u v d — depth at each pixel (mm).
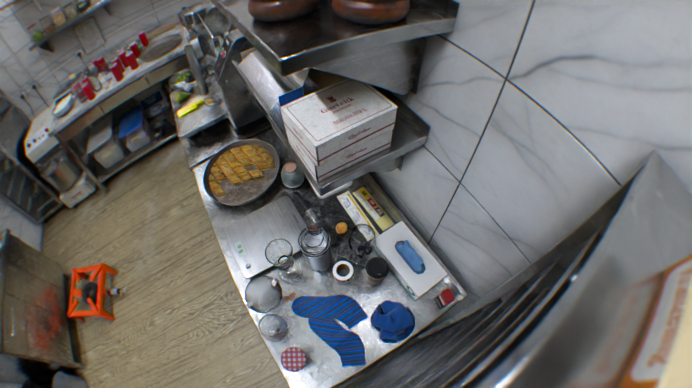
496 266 673
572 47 273
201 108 1263
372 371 1485
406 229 932
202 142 1243
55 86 1607
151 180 2198
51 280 1358
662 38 156
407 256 881
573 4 234
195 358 1476
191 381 1394
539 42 315
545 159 415
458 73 496
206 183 1077
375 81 558
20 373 844
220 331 1582
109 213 2016
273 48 344
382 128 587
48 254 1762
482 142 535
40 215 1845
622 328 122
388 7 353
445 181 714
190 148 1226
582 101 303
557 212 436
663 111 195
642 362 98
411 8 430
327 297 872
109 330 1495
